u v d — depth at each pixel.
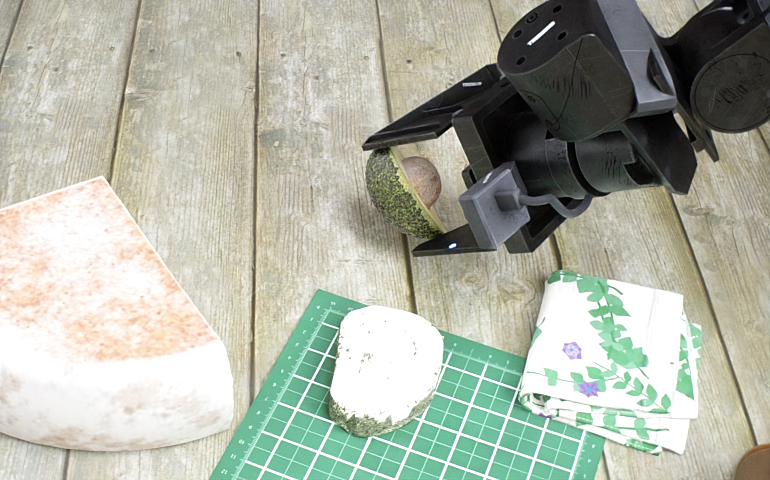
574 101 0.650
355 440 0.723
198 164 0.915
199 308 0.801
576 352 0.769
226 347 0.776
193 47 1.035
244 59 1.027
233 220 0.870
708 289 0.849
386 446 0.721
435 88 1.014
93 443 0.690
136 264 0.726
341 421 0.725
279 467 0.704
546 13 0.668
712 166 0.962
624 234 0.888
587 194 0.715
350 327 0.765
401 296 0.823
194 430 0.699
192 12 1.079
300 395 0.747
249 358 0.771
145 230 0.855
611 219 0.901
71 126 0.940
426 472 0.708
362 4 1.109
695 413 0.746
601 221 0.898
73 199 0.767
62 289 0.704
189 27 1.059
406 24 1.088
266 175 0.911
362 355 0.747
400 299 0.821
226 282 0.822
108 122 0.947
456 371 0.771
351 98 0.994
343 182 0.911
